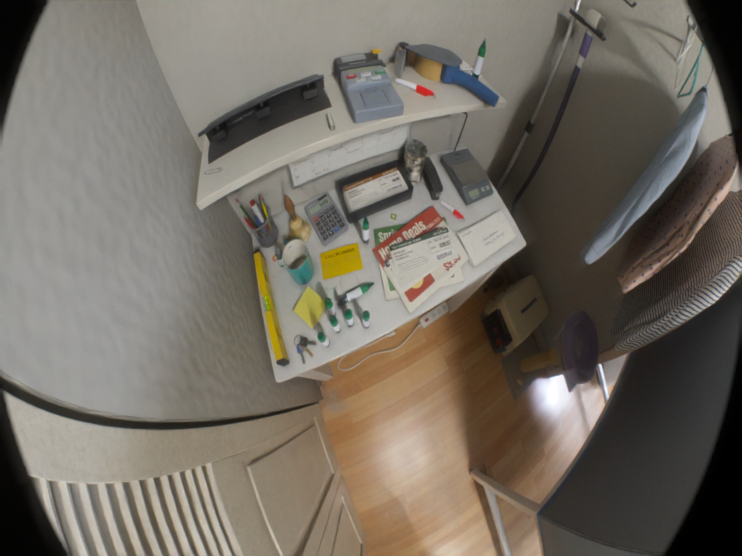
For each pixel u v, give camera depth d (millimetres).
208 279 394
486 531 812
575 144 697
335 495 756
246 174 358
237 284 546
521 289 1133
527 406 1118
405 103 432
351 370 1257
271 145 384
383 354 1293
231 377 372
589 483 294
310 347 597
